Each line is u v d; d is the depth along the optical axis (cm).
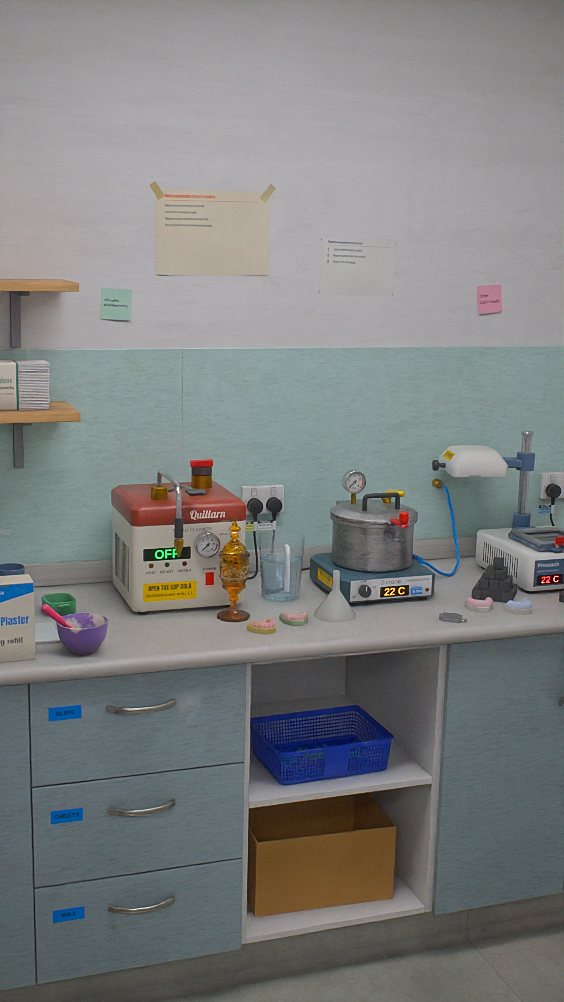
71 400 301.0
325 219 313.3
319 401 322.7
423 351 329.6
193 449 314.0
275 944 293.4
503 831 298.9
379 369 326.5
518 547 315.6
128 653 259.2
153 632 273.4
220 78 297.0
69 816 260.0
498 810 297.0
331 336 320.6
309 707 333.1
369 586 296.0
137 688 259.1
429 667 289.8
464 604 300.3
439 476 339.3
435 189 321.6
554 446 349.5
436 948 306.8
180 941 275.5
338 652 271.0
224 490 297.9
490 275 332.1
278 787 283.7
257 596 303.0
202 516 284.0
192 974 287.5
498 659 287.7
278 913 293.4
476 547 334.0
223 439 316.1
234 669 265.6
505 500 347.9
